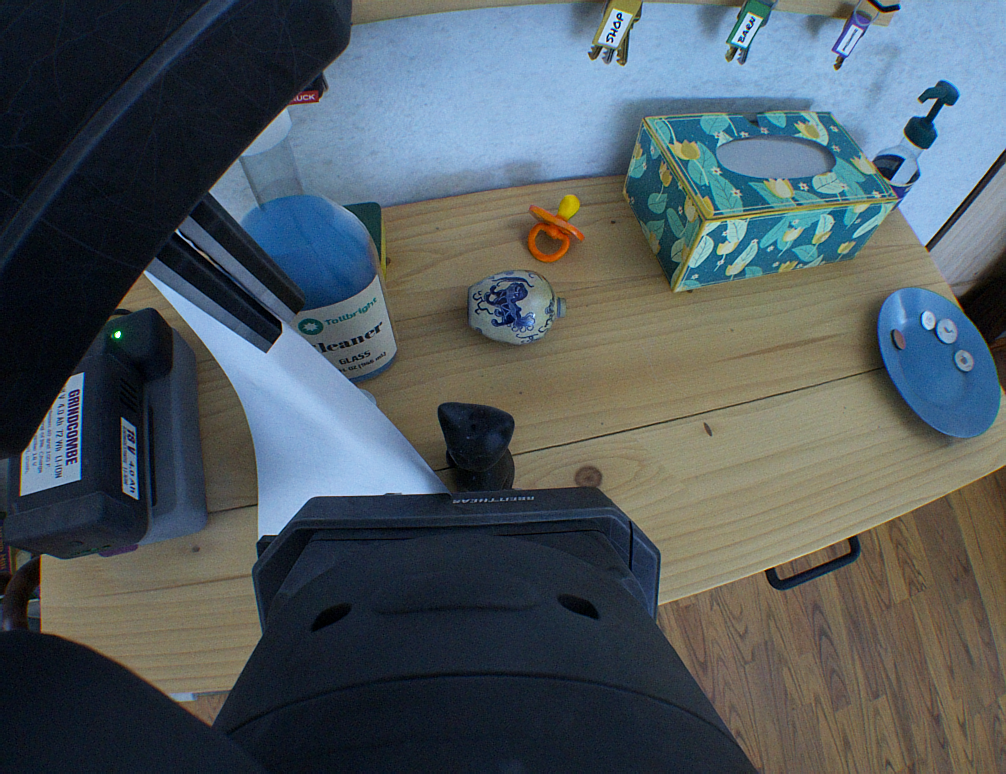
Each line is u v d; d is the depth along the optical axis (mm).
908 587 1149
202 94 71
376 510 158
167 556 346
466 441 279
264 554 150
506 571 81
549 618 69
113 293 77
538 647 61
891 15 348
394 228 470
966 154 557
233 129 79
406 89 383
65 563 337
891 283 466
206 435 385
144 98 64
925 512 1233
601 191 495
